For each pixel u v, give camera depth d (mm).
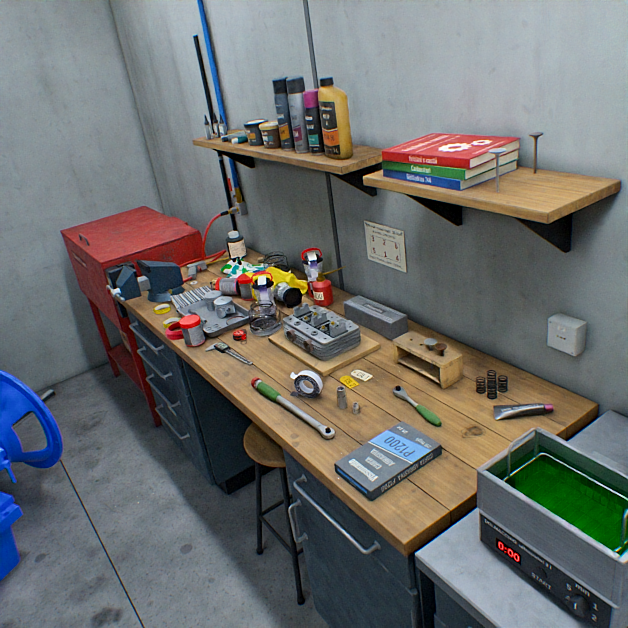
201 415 2554
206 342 2229
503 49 1463
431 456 1492
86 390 3832
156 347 2621
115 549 2598
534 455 1211
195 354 2159
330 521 1541
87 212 3755
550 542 1063
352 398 1782
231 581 2363
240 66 2517
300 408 1774
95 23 3464
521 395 1680
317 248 2417
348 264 2385
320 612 2045
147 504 2819
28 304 3720
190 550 2533
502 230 1672
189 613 2261
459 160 1411
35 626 2306
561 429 1533
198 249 3156
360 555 1569
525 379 1745
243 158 2689
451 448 1527
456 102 1642
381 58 1817
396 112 1848
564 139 1416
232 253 2948
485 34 1489
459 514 1371
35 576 2526
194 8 2662
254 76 2454
